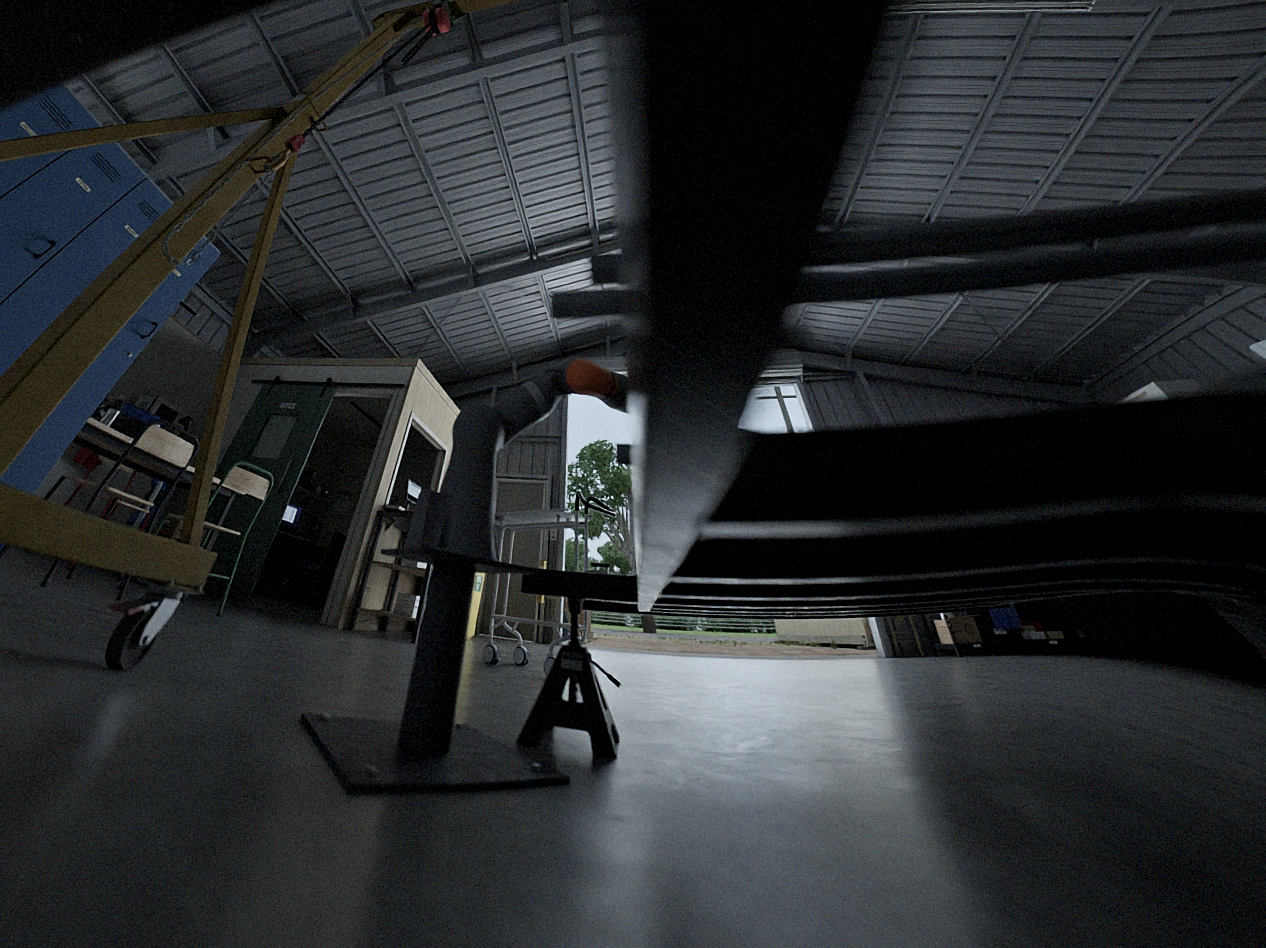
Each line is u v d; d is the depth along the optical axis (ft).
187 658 3.482
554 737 3.188
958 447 0.909
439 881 1.169
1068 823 1.816
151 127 3.497
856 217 15.200
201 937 0.861
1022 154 11.327
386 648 7.499
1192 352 11.840
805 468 0.981
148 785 1.365
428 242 17.455
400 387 14.477
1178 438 0.752
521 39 12.576
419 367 15.154
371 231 16.620
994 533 1.611
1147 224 0.920
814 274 0.312
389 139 14.101
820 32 0.193
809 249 0.293
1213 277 10.155
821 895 1.222
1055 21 8.900
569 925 1.038
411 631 12.200
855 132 0.226
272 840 1.228
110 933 0.847
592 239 18.057
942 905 1.239
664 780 2.311
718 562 1.873
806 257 0.299
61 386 2.583
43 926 0.849
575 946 0.970
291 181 14.557
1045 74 9.742
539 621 7.749
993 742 2.829
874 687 6.063
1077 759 2.585
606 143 15.540
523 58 11.943
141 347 6.340
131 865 1.003
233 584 10.382
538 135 14.967
